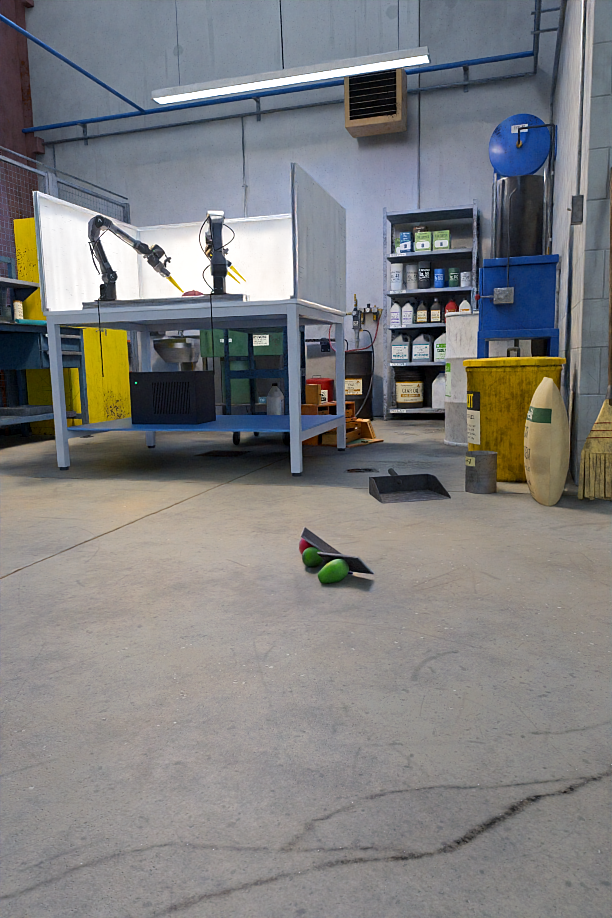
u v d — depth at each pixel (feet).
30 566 6.480
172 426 12.494
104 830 2.751
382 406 23.272
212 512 8.688
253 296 14.706
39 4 24.927
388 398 23.168
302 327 17.258
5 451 15.786
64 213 12.733
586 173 9.372
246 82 18.488
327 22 21.958
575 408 10.240
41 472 12.418
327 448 14.973
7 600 5.535
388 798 2.912
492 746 3.286
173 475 11.728
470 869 2.495
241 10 22.735
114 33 24.214
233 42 22.975
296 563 6.379
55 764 3.219
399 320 21.335
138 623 4.972
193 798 2.942
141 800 2.937
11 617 5.151
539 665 4.142
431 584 5.691
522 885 2.414
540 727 3.445
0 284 17.688
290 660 4.292
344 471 11.737
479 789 2.959
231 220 14.515
